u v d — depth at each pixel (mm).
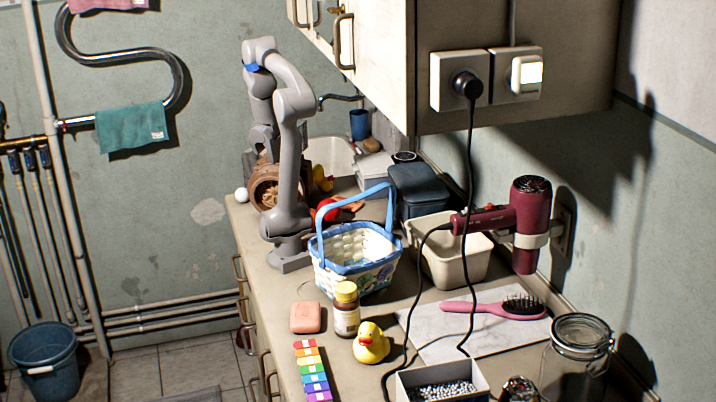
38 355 2549
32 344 2524
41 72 2184
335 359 1386
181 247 2700
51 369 2334
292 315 1478
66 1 2120
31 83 2271
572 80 1149
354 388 1310
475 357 1367
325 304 1552
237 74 2477
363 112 2581
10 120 2300
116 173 2498
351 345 1424
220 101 2501
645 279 1179
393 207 1569
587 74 1153
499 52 1051
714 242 997
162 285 2745
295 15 1600
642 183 1148
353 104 2657
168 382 2639
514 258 1417
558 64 1128
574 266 1405
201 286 2799
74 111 2357
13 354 2410
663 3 1018
